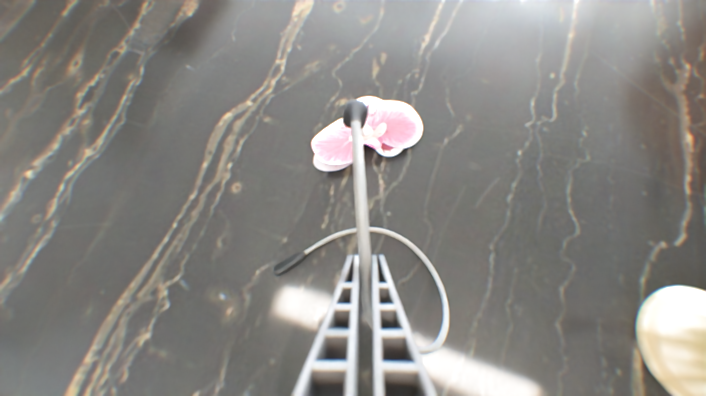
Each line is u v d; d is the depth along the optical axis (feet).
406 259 0.769
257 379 0.697
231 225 0.814
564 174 0.823
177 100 0.947
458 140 0.867
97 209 0.843
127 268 0.789
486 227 0.787
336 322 0.265
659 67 0.918
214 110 0.930
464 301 0.733
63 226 0.831
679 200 0.789
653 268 0.740
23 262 0.804
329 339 0.233
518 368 0.684
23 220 0.841
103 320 0.750
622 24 0.974
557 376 0.677
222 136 0.901
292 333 0.725
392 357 0.240
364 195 0.300
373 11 1.031
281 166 0.863
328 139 0.829
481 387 0.676
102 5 1.088
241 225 0.813
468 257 0.765
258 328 0.731
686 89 0.891
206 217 0.824
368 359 0.701
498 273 0.750
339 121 0.862
